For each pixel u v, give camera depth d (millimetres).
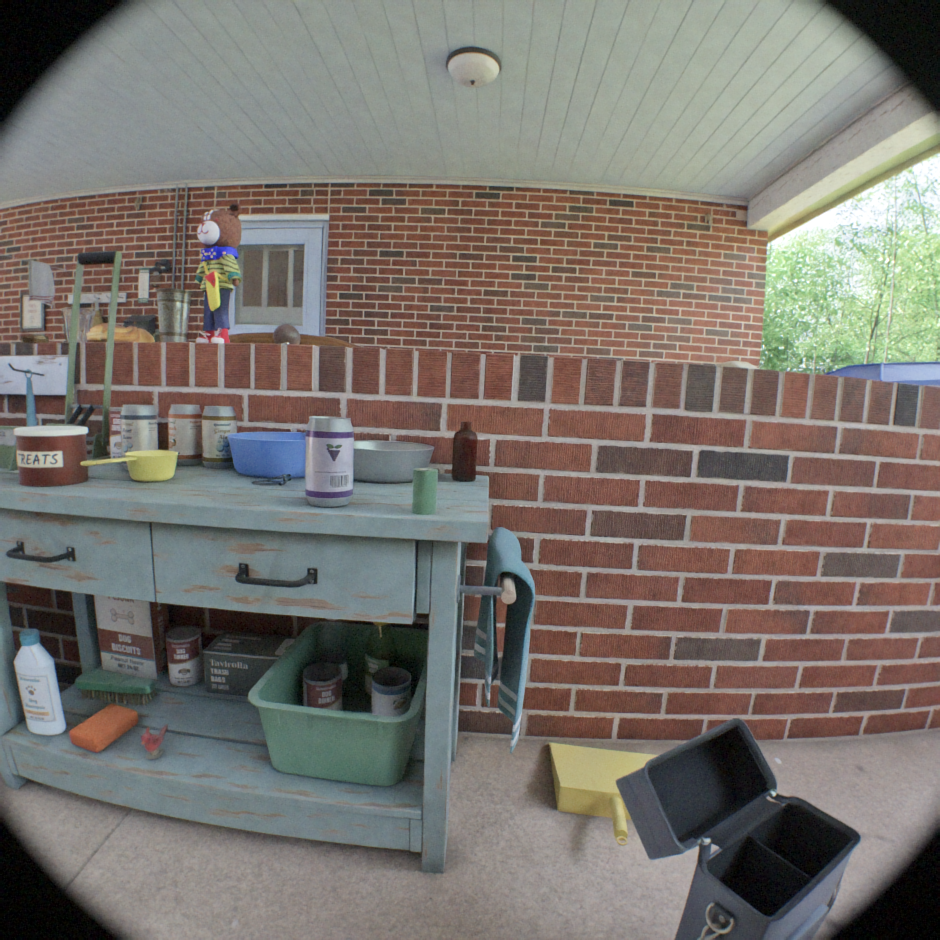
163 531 700
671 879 779
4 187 3692
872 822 860
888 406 1031
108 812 823
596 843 862
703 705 1137
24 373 1065
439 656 732
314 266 4114
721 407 1045
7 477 772
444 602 720
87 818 796
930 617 1093
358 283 4096
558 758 1097
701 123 2858
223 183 3990
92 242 4103
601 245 3992
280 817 784
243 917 667
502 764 1074
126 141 3222
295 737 807
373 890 746
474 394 1057
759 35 1991
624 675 1136
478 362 1048
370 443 1055
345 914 697
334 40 2281
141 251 4107
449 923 696
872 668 1114
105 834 771
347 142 3390
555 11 2031
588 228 3976
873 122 2344
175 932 613
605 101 2739
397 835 781
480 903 734
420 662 1083
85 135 3053
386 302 4110
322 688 930
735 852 547
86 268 4135
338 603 706
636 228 3963
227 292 1137
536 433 1065
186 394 1077
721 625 1113
